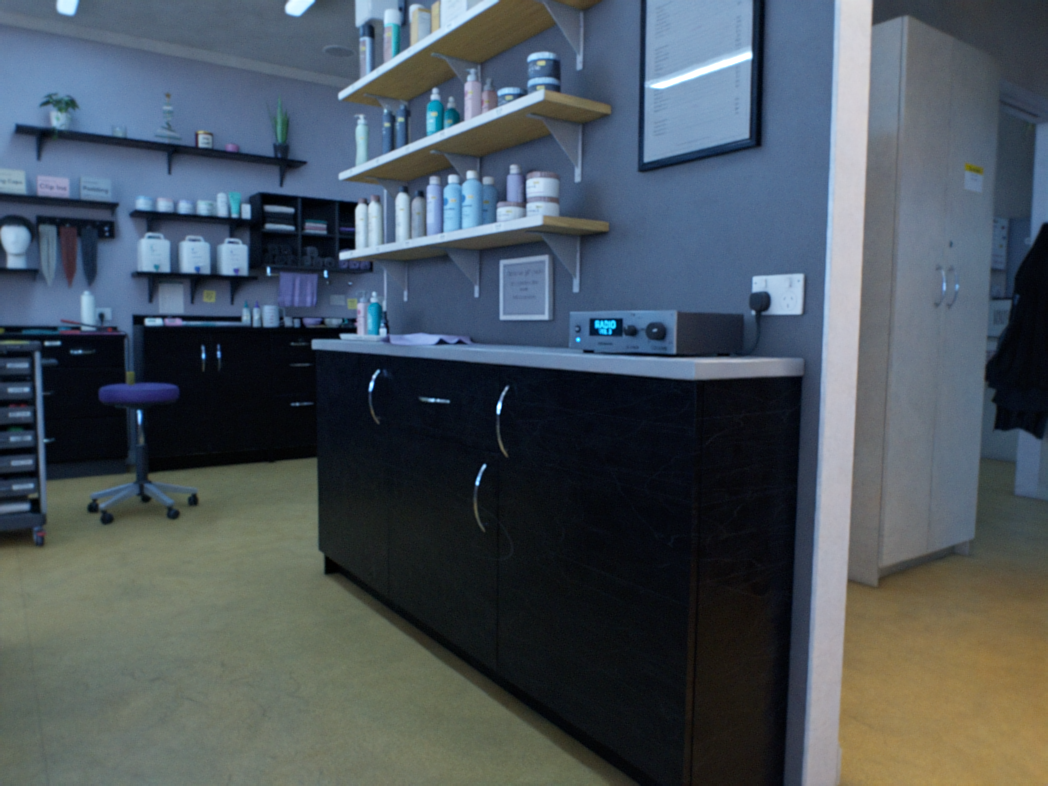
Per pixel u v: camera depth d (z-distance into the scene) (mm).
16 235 4281
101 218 4749
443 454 1996
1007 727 1757
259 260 5099
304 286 5304
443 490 2004
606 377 1461
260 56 5088
